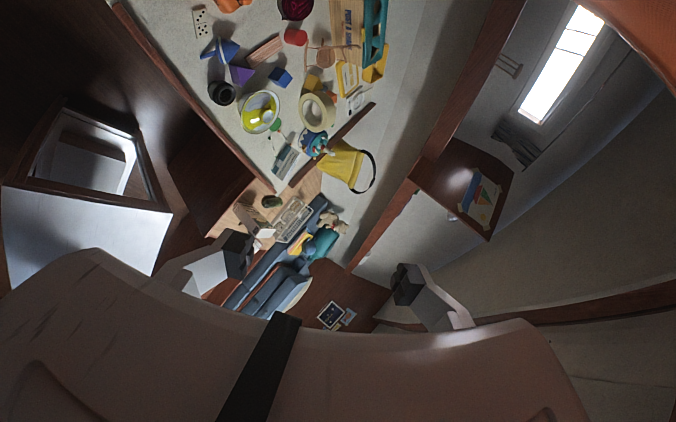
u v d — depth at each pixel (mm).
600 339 159
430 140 653
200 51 221
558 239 436
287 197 1164
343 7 317
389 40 579
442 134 601
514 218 844
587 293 215
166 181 906
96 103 368
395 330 1655
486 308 631
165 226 431
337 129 775
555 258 410
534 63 342
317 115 612
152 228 392
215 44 233
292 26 317
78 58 216
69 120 252
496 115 562
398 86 722
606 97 220
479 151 708
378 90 779
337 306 2333
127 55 378
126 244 328
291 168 582
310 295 2415
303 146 605
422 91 682
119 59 359
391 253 1722
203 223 706
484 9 323
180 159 867
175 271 51
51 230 132
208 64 249
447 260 1450
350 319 2264
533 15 241
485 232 595
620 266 153
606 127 271
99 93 360
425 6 420
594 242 265
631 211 160
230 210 801
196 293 56
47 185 120
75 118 270
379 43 410
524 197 728
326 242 1675
